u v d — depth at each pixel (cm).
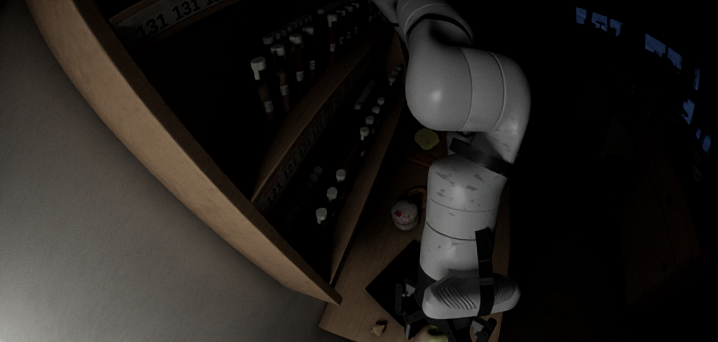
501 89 12.7
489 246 17.6
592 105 135.0
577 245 118.3
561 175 150.6
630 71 71.3
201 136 31.6
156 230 29.1
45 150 13.5
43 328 13.4
